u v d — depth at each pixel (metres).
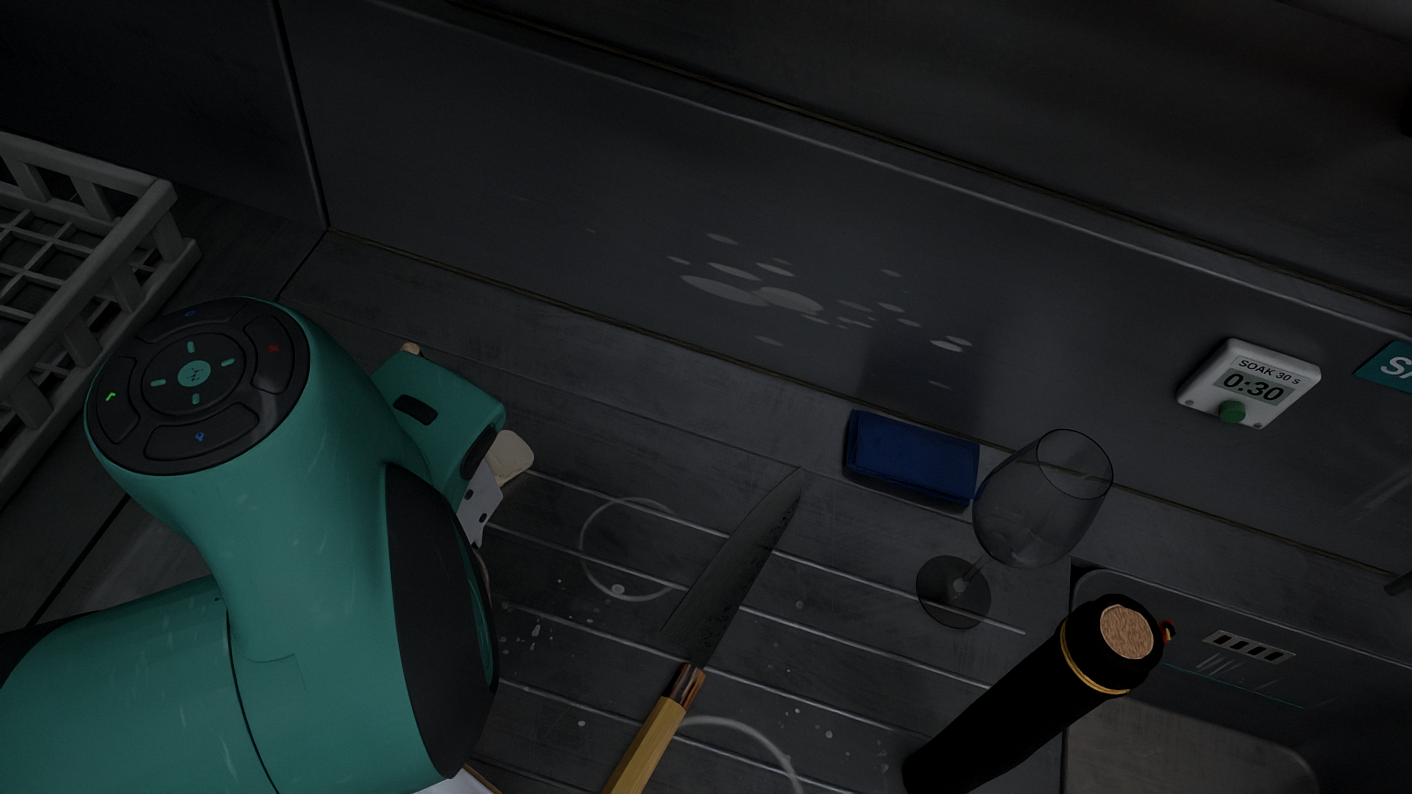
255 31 0.750
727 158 0.728
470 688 0.308
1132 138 0.660
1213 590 0.867
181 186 0.930
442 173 0.824
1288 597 0.877
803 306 0.836
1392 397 0.737
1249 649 0.901
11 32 0.826
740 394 0.900
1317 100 0.603
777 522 0.821
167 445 0.273
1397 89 0.584
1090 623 0.486
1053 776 0.743
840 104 0.702
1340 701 0.937
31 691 0.277
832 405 0.912
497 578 0.757
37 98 0.888
